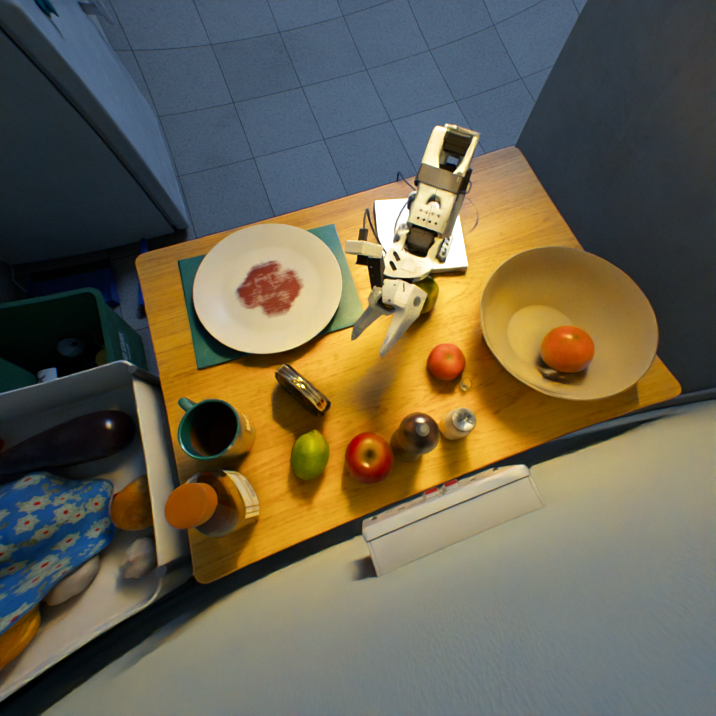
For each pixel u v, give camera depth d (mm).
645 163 848
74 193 1320
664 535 193
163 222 1519
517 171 817
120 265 1570
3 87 1090
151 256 737
